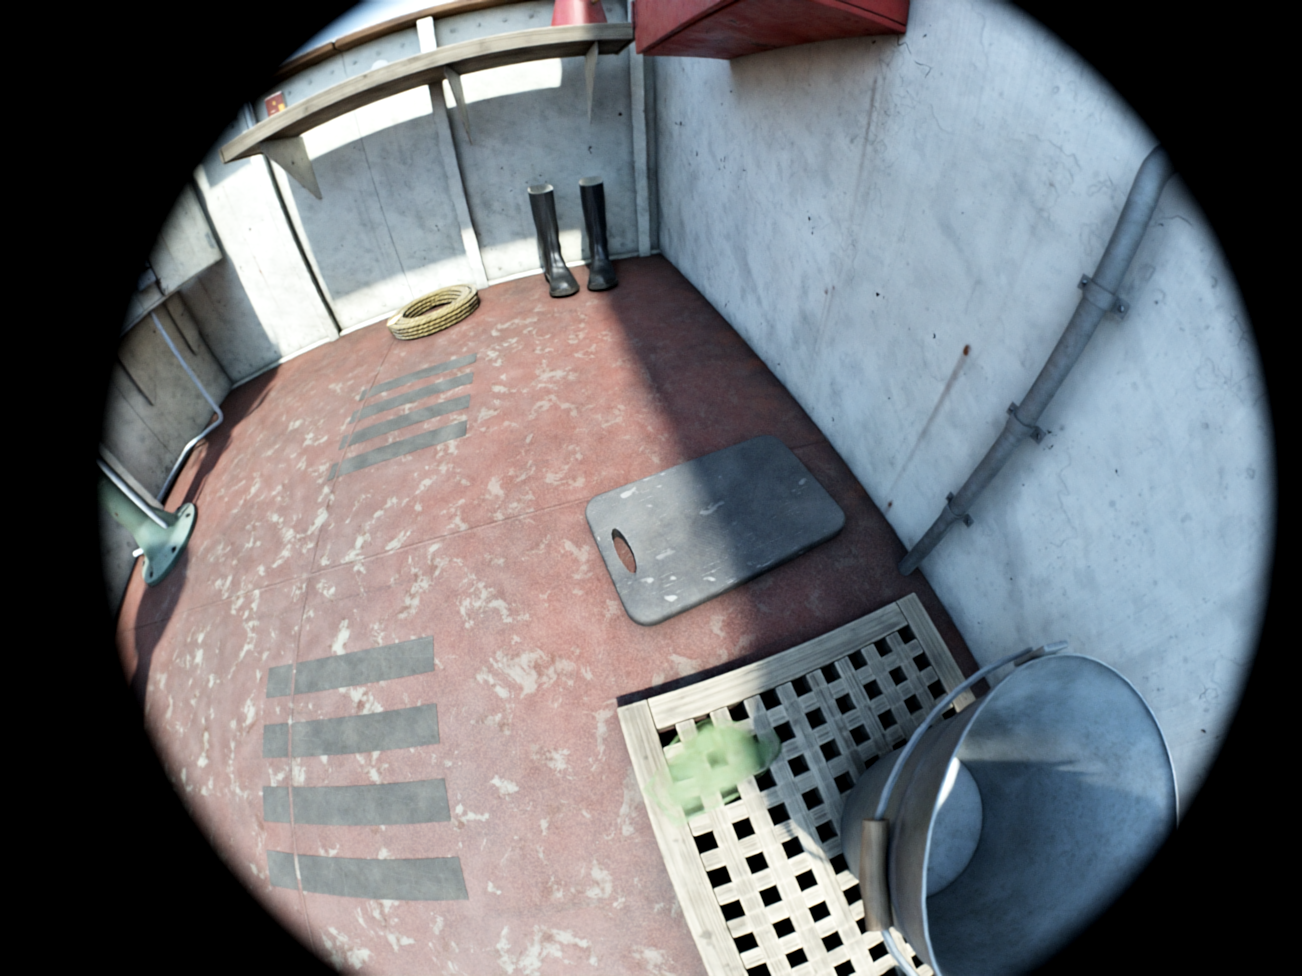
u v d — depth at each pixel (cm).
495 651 51.4
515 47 57.8
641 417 82.6
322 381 100.9
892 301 50.3
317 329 118.7
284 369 111.7
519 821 37.2
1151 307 17.7
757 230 78.5
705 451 76.3
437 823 35.3
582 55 79.2
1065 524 32.6
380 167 87.3
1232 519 13.8
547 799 39.3
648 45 46.7
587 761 42.8
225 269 77.6
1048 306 28.2
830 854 32.3
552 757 42.8
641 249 146.8
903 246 44.1
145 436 59.9
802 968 23.5
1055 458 32.6
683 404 85.3
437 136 88.5
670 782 38.3
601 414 83.3
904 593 57.2
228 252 74.2
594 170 120.0
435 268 126.1
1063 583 33.6
